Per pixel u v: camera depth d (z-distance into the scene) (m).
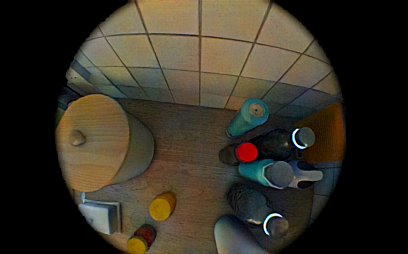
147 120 0.511
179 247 0.397
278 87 0.342
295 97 0.374
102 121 0.294
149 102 0.531
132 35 0.230
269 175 0.261
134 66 0.325
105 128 0.290
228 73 0.318
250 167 0.354
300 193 0.445
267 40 0.211
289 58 0.240
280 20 0.169
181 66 0.312
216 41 0.233
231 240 0.280
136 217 0.420
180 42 0.242
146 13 0.185
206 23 0.199
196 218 0.424
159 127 0.504
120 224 0.402
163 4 0.170
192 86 0.394
